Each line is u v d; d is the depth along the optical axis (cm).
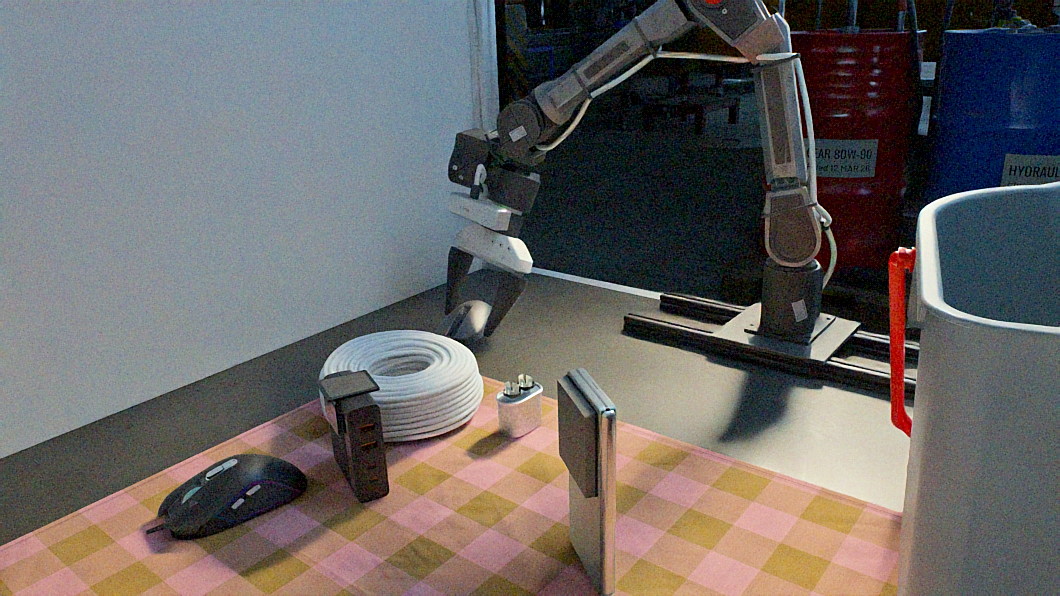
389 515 66.7
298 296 103.0
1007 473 37.2
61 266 79.1
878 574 57.4
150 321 87.7
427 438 78.8
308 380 92.8
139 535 65.1
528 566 59.9
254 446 78.4
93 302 82.3
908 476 54.0
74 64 76.4
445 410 78.1
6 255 74.8
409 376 79.5
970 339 35.7
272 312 100.3
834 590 56.0
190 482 67.1
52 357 80.0
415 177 115.5
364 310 112.6
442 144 118.6
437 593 57.4
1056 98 240.5
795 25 638.0
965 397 36.8
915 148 295.0
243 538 64.3
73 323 81.0
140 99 82.2
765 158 88.2
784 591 56.2
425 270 120.8
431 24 112.3
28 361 78.2
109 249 82.6
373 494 68.6
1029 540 38.1
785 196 86.3
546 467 73.0
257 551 62.7
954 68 261.4
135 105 81.9
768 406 82.6
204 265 91.6
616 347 98.7
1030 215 59.1
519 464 73.6
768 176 88.6
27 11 72.3
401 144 112.2
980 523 38.8
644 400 85.0
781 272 90.4
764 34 82.5
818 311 97.0
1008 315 61.3
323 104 100.5
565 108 94.6
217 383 92.8
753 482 69.3
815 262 91.7
